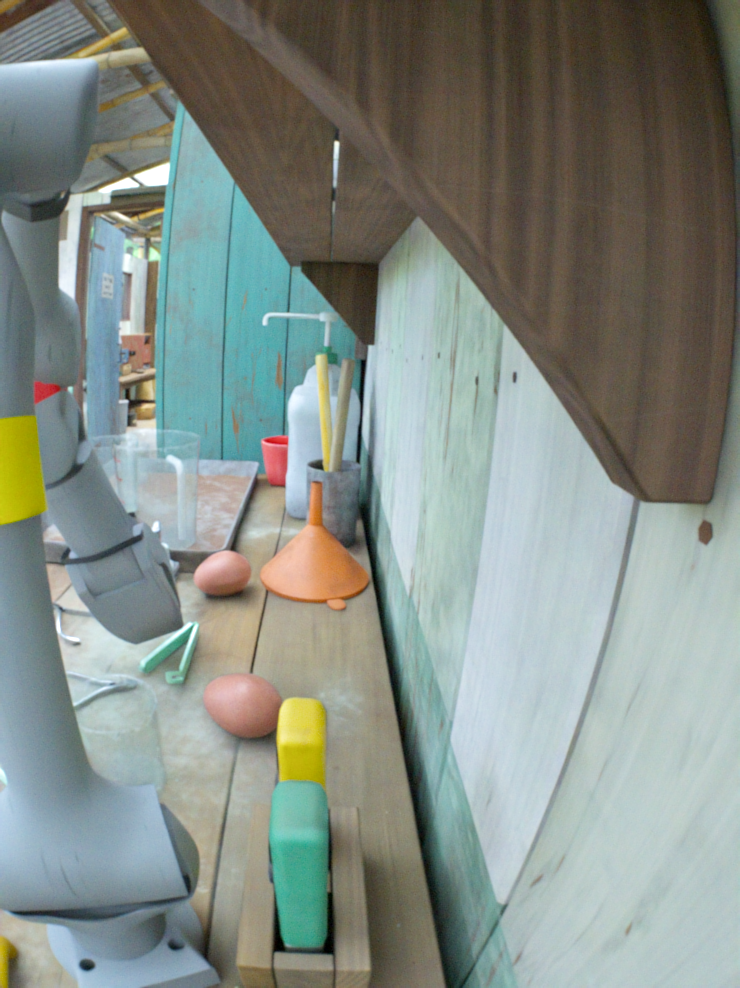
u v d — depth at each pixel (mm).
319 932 209
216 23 157
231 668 572
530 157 89
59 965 199
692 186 91
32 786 182
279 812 197
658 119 87
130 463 1264
